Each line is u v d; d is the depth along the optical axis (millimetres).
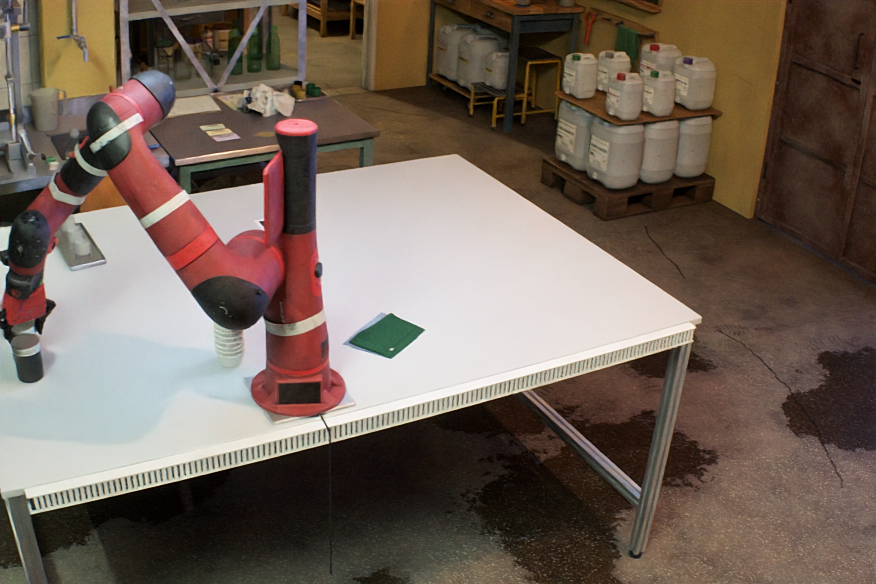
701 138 5434
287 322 2089
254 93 3979
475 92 6873
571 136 5471
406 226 3051
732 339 4257
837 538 3080
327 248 2891
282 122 1954
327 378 2184
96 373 2247
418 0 7075
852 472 3408
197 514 3101
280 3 4171
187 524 3054
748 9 5136
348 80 7437
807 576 2919
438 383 2294
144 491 3180
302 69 4354
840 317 4480
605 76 5497
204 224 1855
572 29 6563
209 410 2149
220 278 1857
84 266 2701
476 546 3046
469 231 3041
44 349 2323
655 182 5426
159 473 1970
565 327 2549
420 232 3017
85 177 2044
